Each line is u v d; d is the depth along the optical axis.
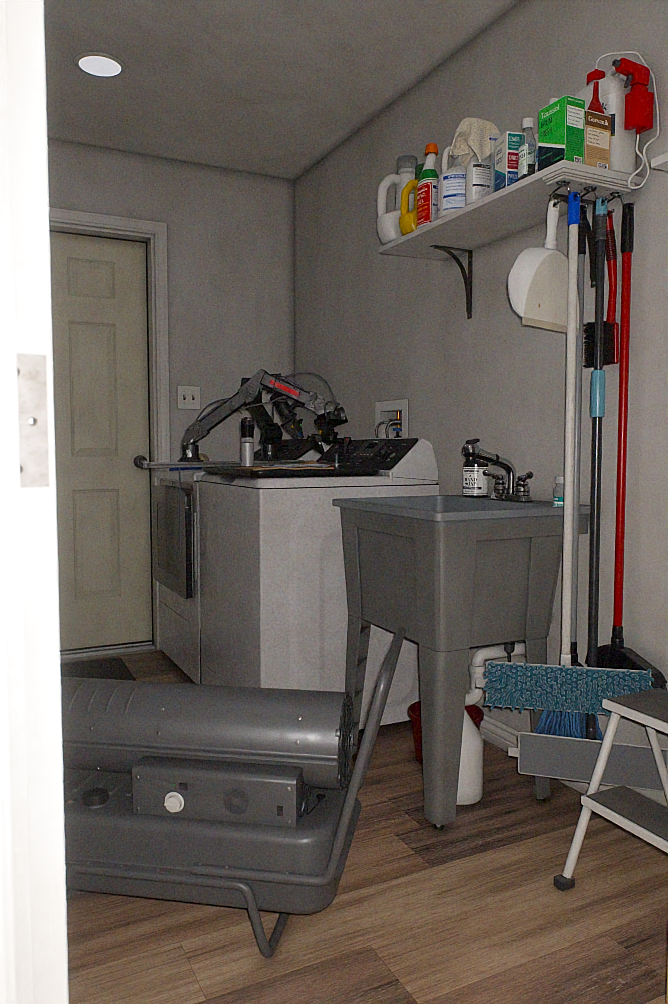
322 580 2.543
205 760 1.587
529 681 1.953
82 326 3.659
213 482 2.873
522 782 2.305
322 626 2.554
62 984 0.535
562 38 2.226
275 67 2.801
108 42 2.629
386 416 3.253
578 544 2.037
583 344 2.189
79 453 3.690
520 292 1.887
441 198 2.332
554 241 1.926
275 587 2.471
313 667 2.544
